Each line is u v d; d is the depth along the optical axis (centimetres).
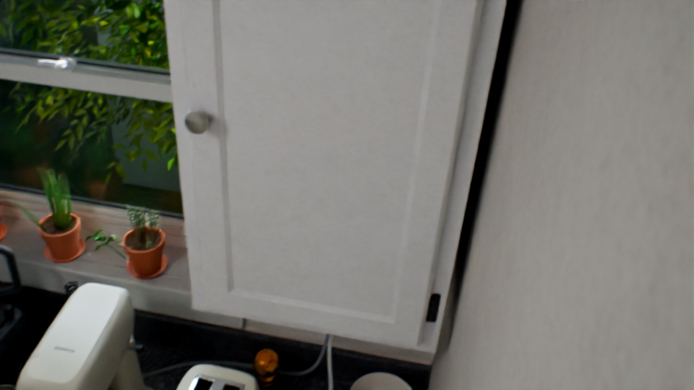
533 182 48.7
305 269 100.6
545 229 41.1
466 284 93.9
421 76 79.6
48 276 158.5
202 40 81.8
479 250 82.6
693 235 18.5
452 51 76.6
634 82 26.6
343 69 81.1
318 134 86.9
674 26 22.7
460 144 85.4
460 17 74.2
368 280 99.4
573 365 29.2
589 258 29.5
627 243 24.4
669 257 20.0
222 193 94.7
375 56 79.3
